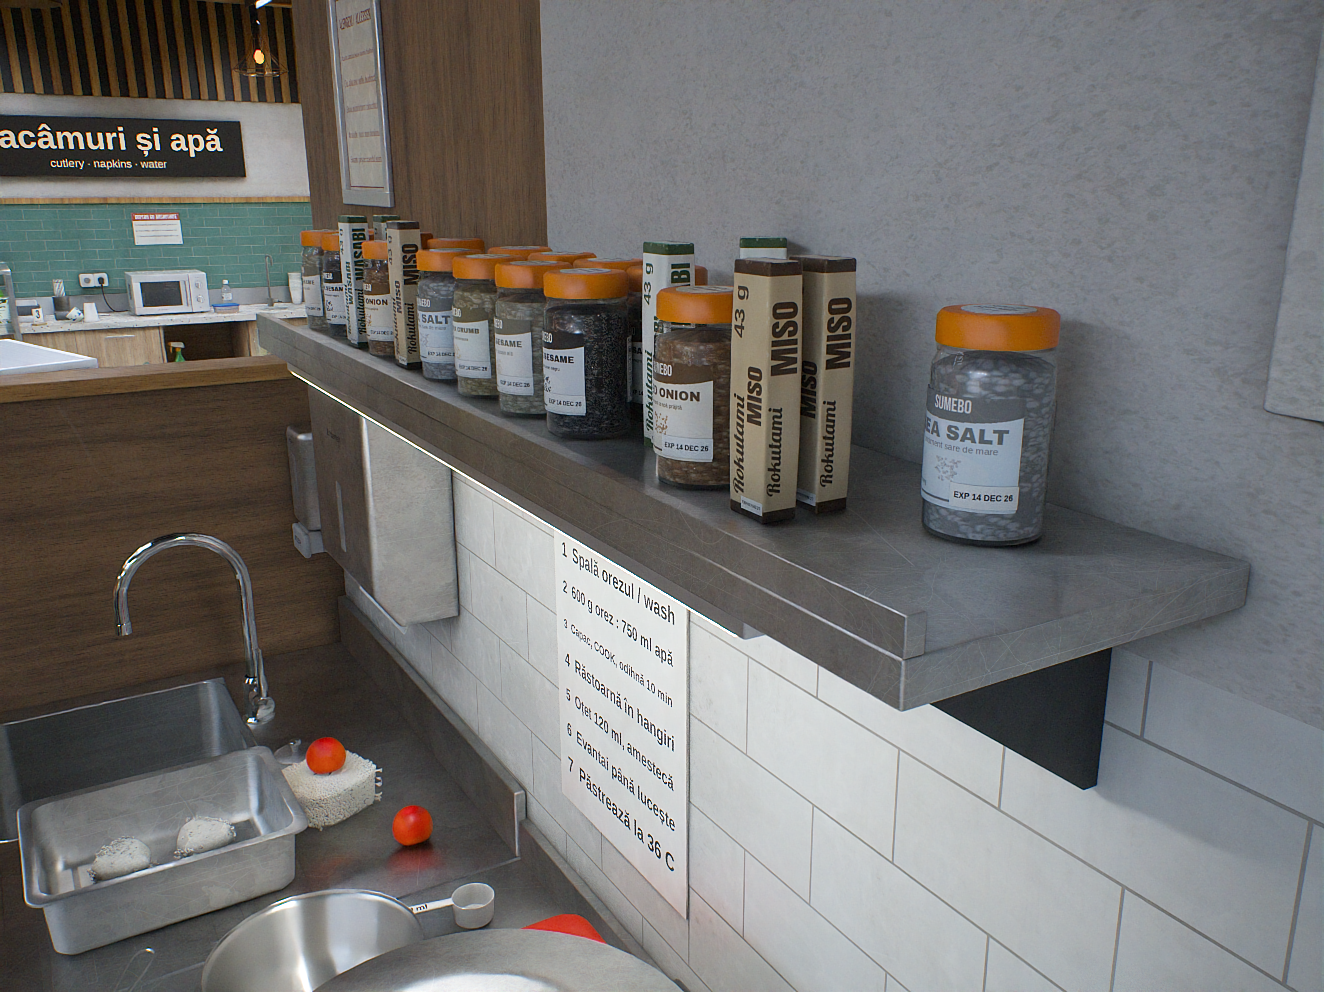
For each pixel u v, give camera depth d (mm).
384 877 1544
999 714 637
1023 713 648
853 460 805
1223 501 601
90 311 7319
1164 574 575
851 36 792
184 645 2167
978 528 616
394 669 1997
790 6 844
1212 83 574
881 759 882
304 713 2013
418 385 983
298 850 1605
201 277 7715
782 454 651
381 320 1242
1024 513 615
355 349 1320
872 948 929
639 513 657
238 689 2108
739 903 1107
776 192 891
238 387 2104
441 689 1843
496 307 947
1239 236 573
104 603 2075
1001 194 698
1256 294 570
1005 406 593
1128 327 635
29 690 2046
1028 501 614
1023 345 587
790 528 651
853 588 500
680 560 624
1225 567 585
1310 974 600
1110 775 693
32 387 1925
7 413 1924
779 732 1001
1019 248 693
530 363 931
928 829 846
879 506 693
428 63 1485
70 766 2050
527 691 1513
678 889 1207
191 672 2186
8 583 1987
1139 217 619
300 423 2133
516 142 1289
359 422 1557
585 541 740
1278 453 572
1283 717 591
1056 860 741
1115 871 701
